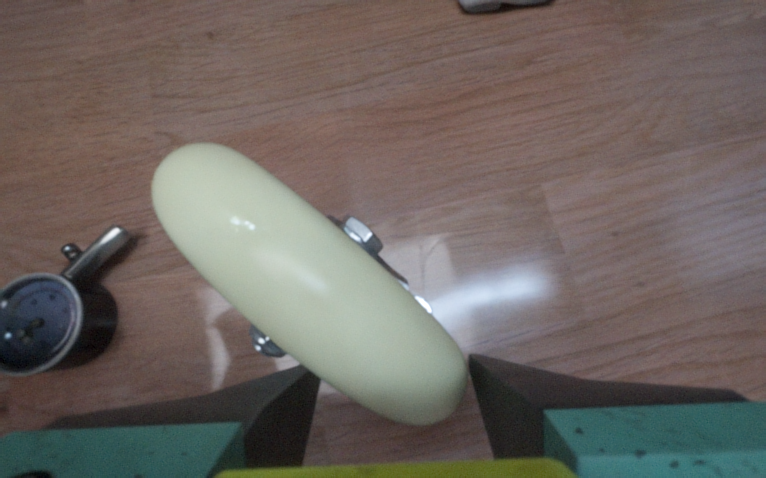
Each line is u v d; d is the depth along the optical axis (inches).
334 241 3.24
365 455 8.53
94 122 10.52
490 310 9.28
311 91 10.73
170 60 10.98
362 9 11.38
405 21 11.27
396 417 3.67
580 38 11.11
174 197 3.38
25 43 11.14
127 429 2.35
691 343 9.07
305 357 3.15
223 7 11.41
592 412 2.30
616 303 9.30
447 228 9.77
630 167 10.15
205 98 10.69
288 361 9.01
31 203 9.97
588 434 2.10
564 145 10.30
